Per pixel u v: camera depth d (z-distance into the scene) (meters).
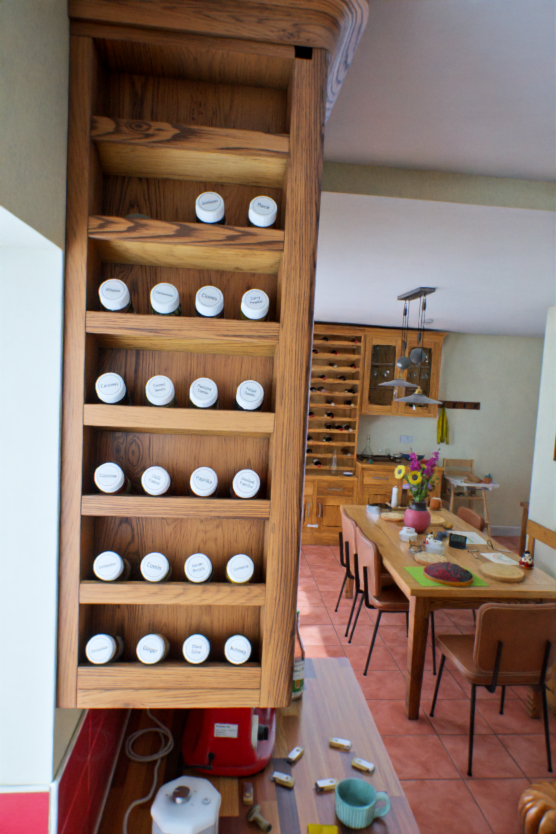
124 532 0.889
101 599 0.808
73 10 0.727
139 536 0.892
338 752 1.385
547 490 3.886
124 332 0.778
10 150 0.563
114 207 0.844
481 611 2.567
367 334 6.061
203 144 0.765
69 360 0.774
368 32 1.054
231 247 0.783
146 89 0.834
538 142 1.493
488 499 6.719
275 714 1.482
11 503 0.774
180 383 0.877
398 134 1.490
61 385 0.774
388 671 3.512
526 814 2.223
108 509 0.797
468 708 3.161
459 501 6.687
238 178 0.844
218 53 0.763
